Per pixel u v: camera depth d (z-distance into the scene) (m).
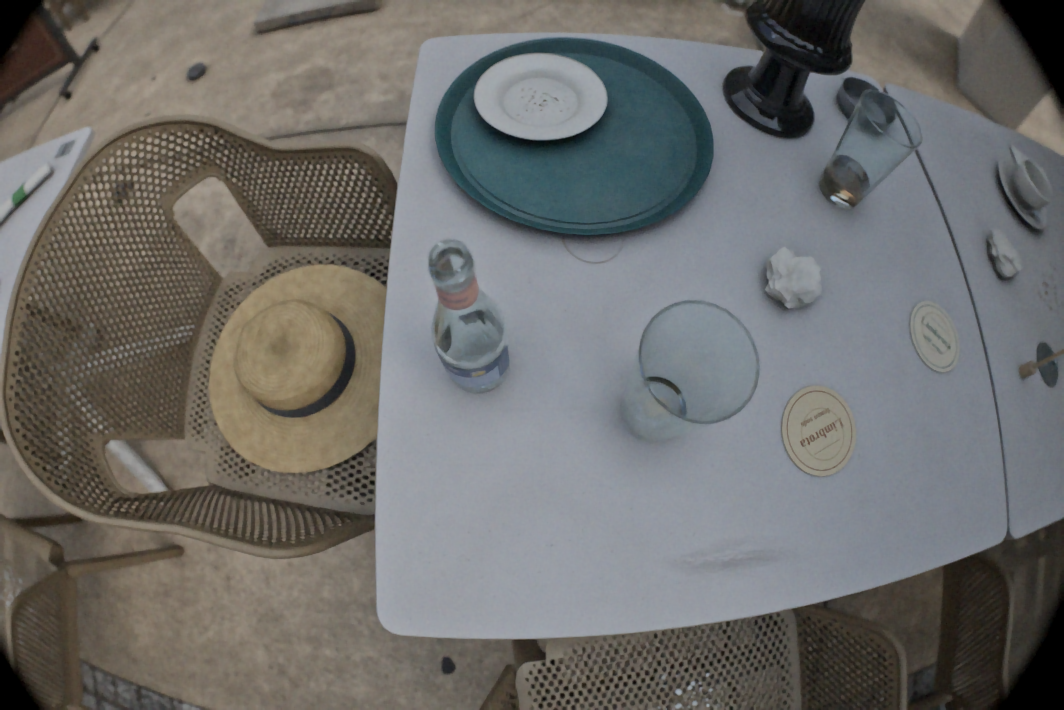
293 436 0.760
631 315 0.515
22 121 1.809
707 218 0.552
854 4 0.385
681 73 0.631
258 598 1.092
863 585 0.418
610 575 0.437
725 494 0.457
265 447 0.757
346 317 0.812
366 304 0.826
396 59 1.650
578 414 0.484
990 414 0.469
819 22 0.421
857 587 0.418
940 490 0.444
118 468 1.190
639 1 1.766
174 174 0.690
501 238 0.545
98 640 1.013
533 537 0.449
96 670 0.974
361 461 0.827
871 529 0.437
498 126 0.566
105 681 0.966
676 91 0.605
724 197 0.561
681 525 0.449
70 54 1.680
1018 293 0.524
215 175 0.733
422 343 0.509
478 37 0.658
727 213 0.554
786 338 0.505
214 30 1.827
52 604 0.615
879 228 0.552
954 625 0.624
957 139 0.620
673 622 0.420
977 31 1.570
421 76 0.632
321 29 1.747
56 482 0.471
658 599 0.428
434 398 0.491
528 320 0.515
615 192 0.556
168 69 1.755
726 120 0.602
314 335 0.716
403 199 0.564
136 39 1.903
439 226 0.551
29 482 1.163
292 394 0.700
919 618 1.017
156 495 0.611
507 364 0.467
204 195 1.481
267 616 1.077
